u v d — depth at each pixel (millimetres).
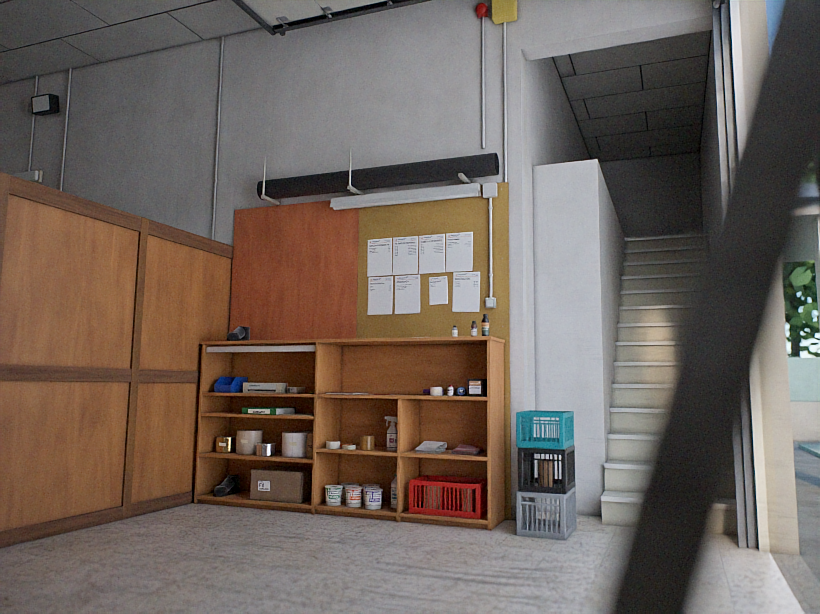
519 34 5045
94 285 4377
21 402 3859
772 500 3808
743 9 4192
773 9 488
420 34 5356
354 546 3820
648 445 482
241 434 5146
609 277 5720
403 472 4603
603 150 8943
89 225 4358
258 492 4967
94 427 4335
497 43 5101
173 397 5025
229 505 5038
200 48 6186
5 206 3792
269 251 5607
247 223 5725
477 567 3403
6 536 3725
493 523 4333
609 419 5251
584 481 4861
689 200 8908
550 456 4970
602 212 5346
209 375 5314
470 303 4908
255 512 4803
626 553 479
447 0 5304
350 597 2902
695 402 475
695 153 8953
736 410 464
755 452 3868
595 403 4899
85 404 4276
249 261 5669
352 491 4717
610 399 5391
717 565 3489
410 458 4732
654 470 479
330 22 5689
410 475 4720
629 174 9237
